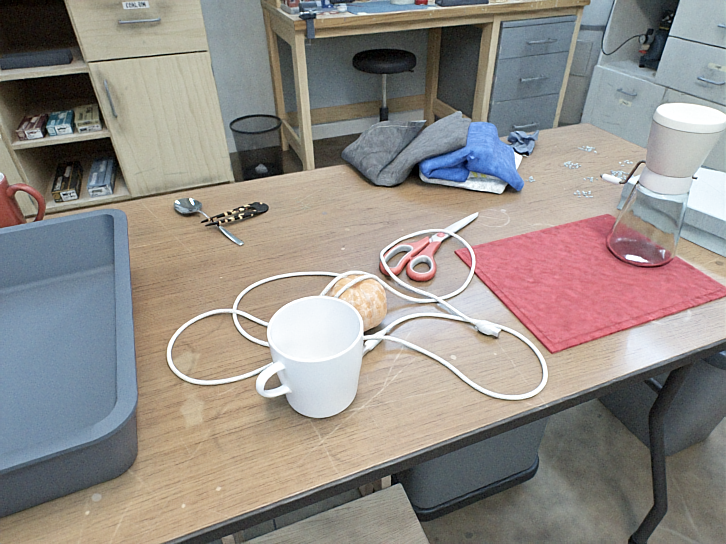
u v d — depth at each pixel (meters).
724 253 0.660
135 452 0.420
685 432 1.161
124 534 0.376
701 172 0.761
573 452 1.249
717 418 1.196
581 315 0.565
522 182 0.808
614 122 2.552
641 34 2.568
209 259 0.674
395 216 0.762
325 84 2.844
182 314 0.582
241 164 2.718
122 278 0.508
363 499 0.920
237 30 2.522
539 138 1.013
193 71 2.006
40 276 0.624
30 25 2.199
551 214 0.760
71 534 0.376
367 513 0.899
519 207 0.780
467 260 0.657
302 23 1.969
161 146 2.124
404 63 2.377
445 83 2.906
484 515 1.122
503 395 0.473
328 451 0.431
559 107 2.716
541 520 1.111
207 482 0.409
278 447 0.435
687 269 0.634
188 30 1.918
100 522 0.383
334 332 0.488
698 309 0.576
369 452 0.430
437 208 0.781
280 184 0.858
